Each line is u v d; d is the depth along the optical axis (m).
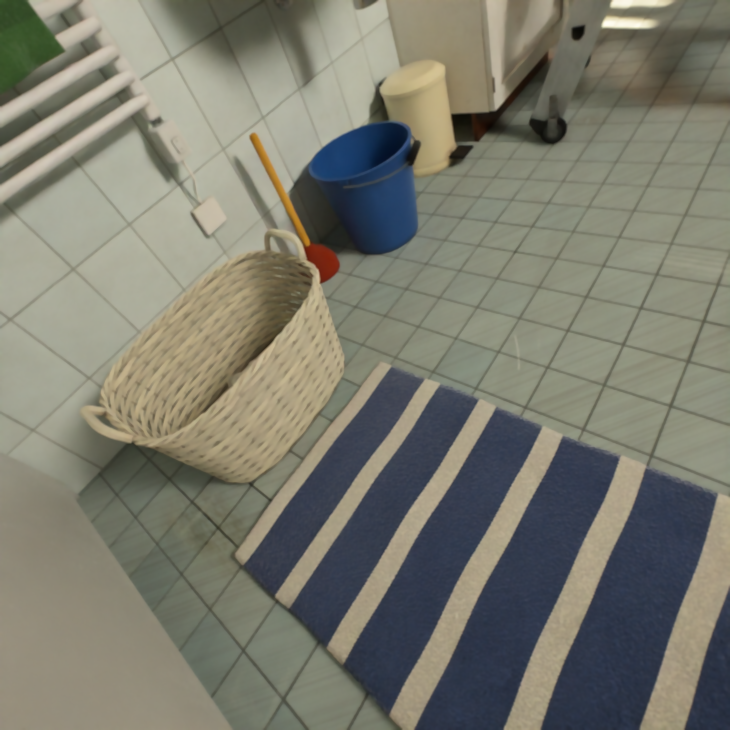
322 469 0.845
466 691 0.563
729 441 0.651
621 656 0.535
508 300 0.975
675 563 0.575
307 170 1.271
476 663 0.578
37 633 0.468
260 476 0.896
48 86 0.709
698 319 0.793
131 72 0.802
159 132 0.859
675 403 0.713
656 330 0.807
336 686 0.621
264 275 1.016
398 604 0.654
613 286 0.903
